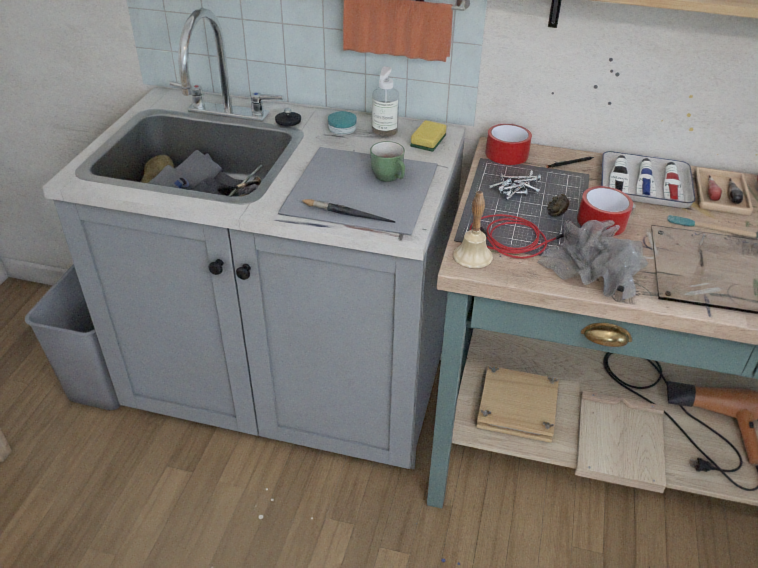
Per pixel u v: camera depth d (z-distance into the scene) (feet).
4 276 9.094
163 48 6.576
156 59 6.666
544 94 5.971
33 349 8.196
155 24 6.442
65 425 7.380
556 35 5.647
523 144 5.842
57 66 6.998
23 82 7.221
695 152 5.954
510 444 6.306
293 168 5.738
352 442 6.645
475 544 6.434
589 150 6.180
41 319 7.077
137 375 6.853
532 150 6.137
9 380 7.834
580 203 5.516
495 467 7.065
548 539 6.479
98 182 5.547
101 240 5.824
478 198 4.674
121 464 7.028
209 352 6.368
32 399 7.635
